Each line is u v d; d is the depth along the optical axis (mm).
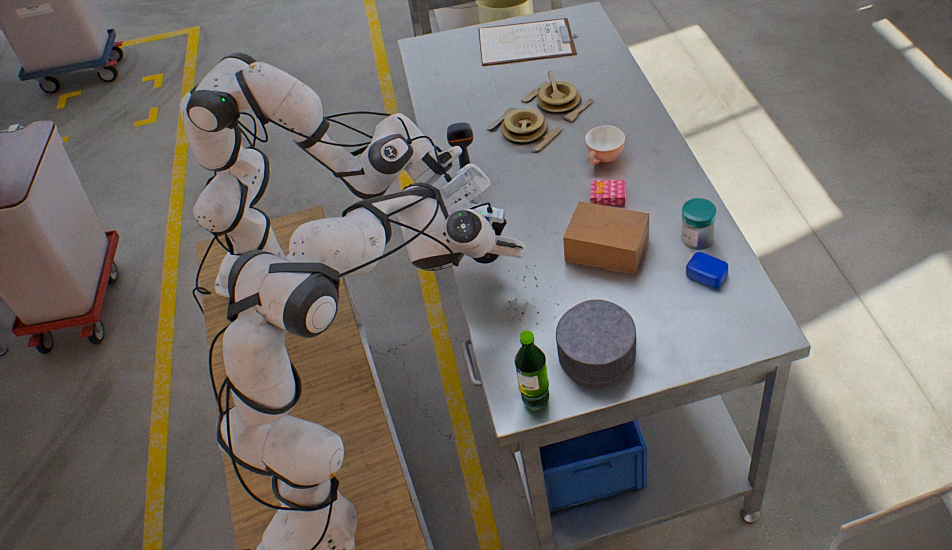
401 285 3224
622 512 2314
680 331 1959
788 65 4240
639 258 2105
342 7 4793
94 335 2971
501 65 2781
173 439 2726
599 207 2153
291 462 1520
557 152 2446
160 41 4599
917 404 2767
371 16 4704
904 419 2727
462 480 2612
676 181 2341
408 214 1788
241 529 1797
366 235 1574
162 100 4175
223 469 2643
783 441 2686
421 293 3192
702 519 2497
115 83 4305
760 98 4042
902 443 2661
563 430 1874
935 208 3456
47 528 2484
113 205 3597
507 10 3739
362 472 1902
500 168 2400
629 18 4604
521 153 2446
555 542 2253
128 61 4459
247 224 2138
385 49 4448
